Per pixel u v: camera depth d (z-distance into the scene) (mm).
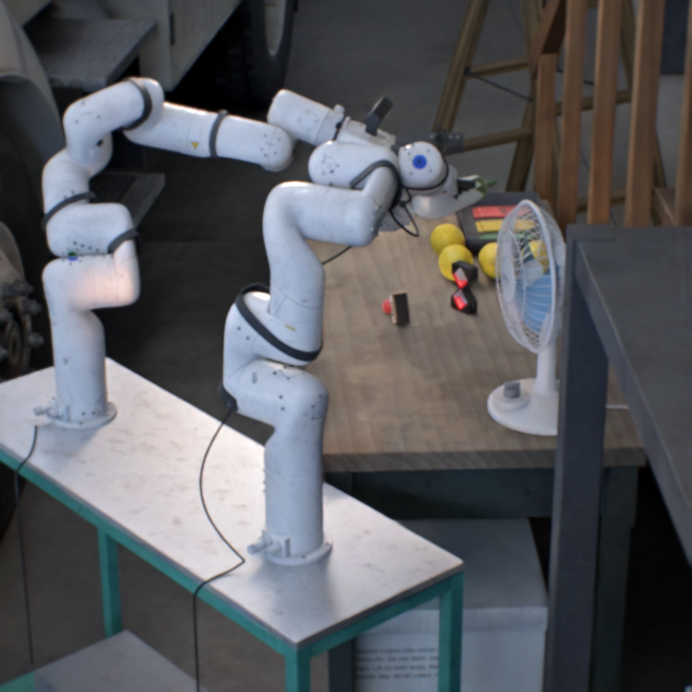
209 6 6545
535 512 3343
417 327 3691
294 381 2861
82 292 3301
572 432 1527
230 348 2892
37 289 4760
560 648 1615
